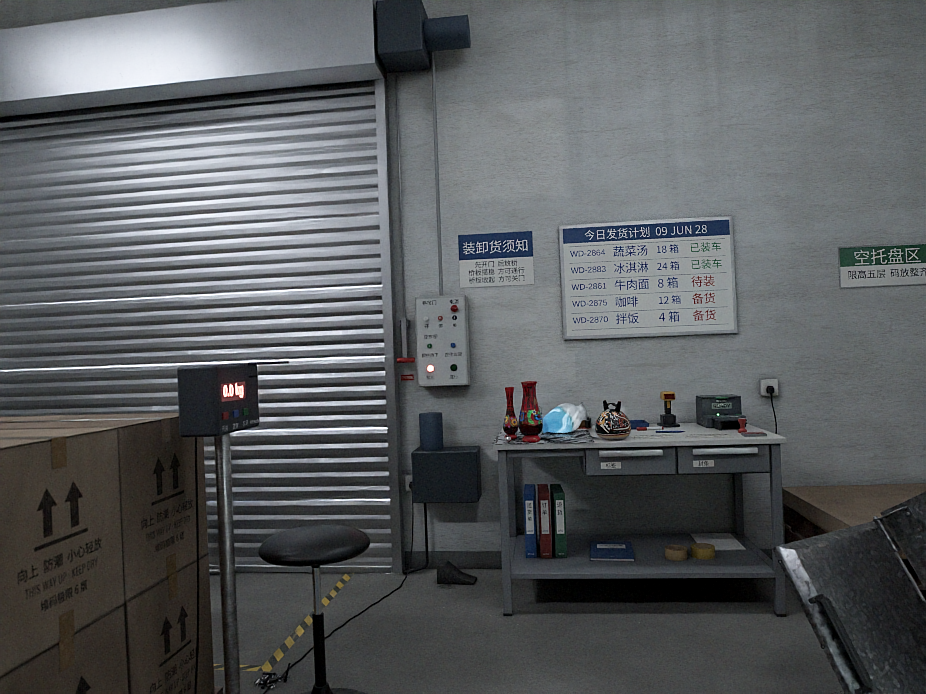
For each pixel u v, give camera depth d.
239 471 3.926
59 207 4.116
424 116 3.870
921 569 2.207
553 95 3.780
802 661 2.528
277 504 3.886
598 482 3.737
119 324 4.044
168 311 4.009
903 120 3.551
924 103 3.538
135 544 1.833
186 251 4.001
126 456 1.812
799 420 3.608
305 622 3.114
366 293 3.855
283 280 3.927
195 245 3.994
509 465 3.728
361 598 3.407
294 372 3.898
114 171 4.072
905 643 1.986
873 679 1.865
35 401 4.098
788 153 3.623
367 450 3.830
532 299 3.788
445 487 3.640
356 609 3.259
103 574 1.688
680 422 3.685
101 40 3.796
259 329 3.932
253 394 2.073
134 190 4.057
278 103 3.955
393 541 3.788
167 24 3.746
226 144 3.998
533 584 3.520
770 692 2.313
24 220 4.145
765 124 3.639
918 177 3.540
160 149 4.049
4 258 4.151
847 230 3.584
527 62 3.799
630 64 3.729
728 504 3.651
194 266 3.997
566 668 2.566
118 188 4.067
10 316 4.136
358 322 3.859
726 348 3.658
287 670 2.530
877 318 3.562
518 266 3.796
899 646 1.970
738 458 2.985
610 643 2.770
